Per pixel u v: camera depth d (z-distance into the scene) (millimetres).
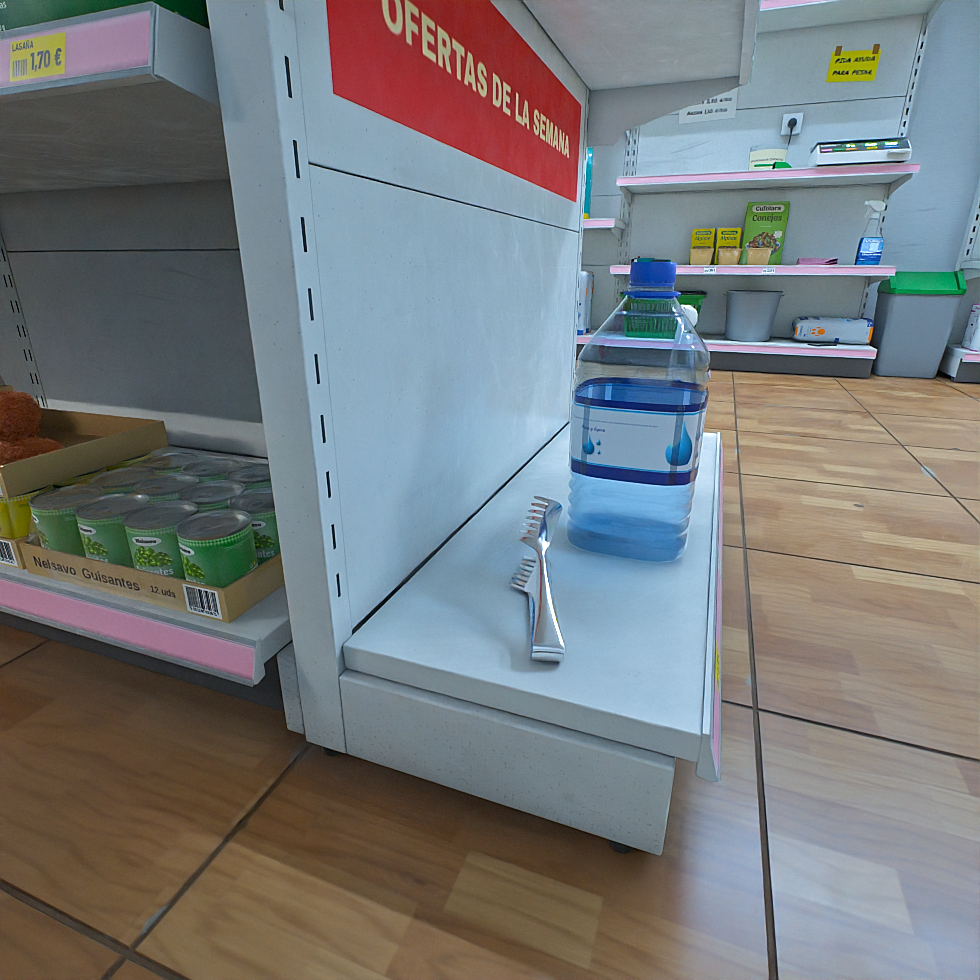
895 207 2927
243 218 435
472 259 740
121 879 488
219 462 811
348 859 505
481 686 516
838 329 2829
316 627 552
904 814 549
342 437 523
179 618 597
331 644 552
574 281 1259
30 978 420
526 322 981
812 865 502
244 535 605
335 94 453
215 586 598
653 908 467
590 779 494
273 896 475
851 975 423
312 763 602
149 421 863
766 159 2737
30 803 557
